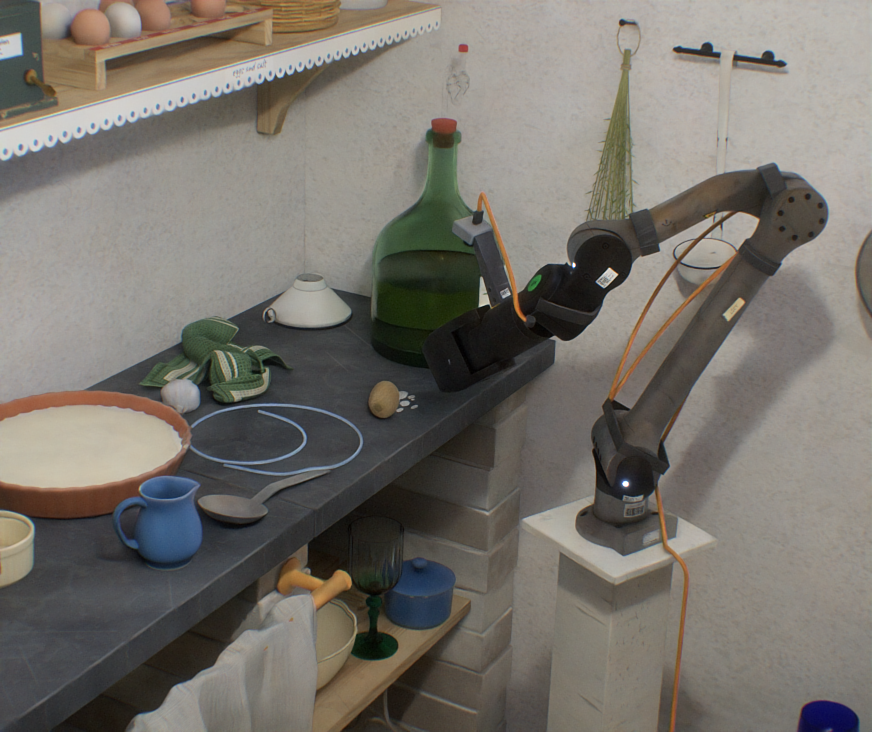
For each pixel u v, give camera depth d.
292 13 2.154
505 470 2.543
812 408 2.324
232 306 2.533
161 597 1.751
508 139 2.429
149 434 2.040
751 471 2.403
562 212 2.423
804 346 2.300
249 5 2.098
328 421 2.183
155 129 2.273
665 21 2.253
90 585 1.769
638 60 2.289
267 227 2.569
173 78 1.899
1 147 1.671
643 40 2.277
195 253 2.418
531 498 2.613
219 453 2.081
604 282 1.841
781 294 2.293
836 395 2.300
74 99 1.787
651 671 2.056
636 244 1.846
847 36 2.137
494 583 2.587
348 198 2.603
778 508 2.400
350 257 2.638
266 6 2.169
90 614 1.715
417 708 2.716
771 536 2.420
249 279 2.558
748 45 2.206
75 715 2.198
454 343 1.993
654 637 2.037
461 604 2.571
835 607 2.404
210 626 2.022
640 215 1.846
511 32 2.371
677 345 1.917
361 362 2.378
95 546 1.848
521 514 2.632
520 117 2.407
